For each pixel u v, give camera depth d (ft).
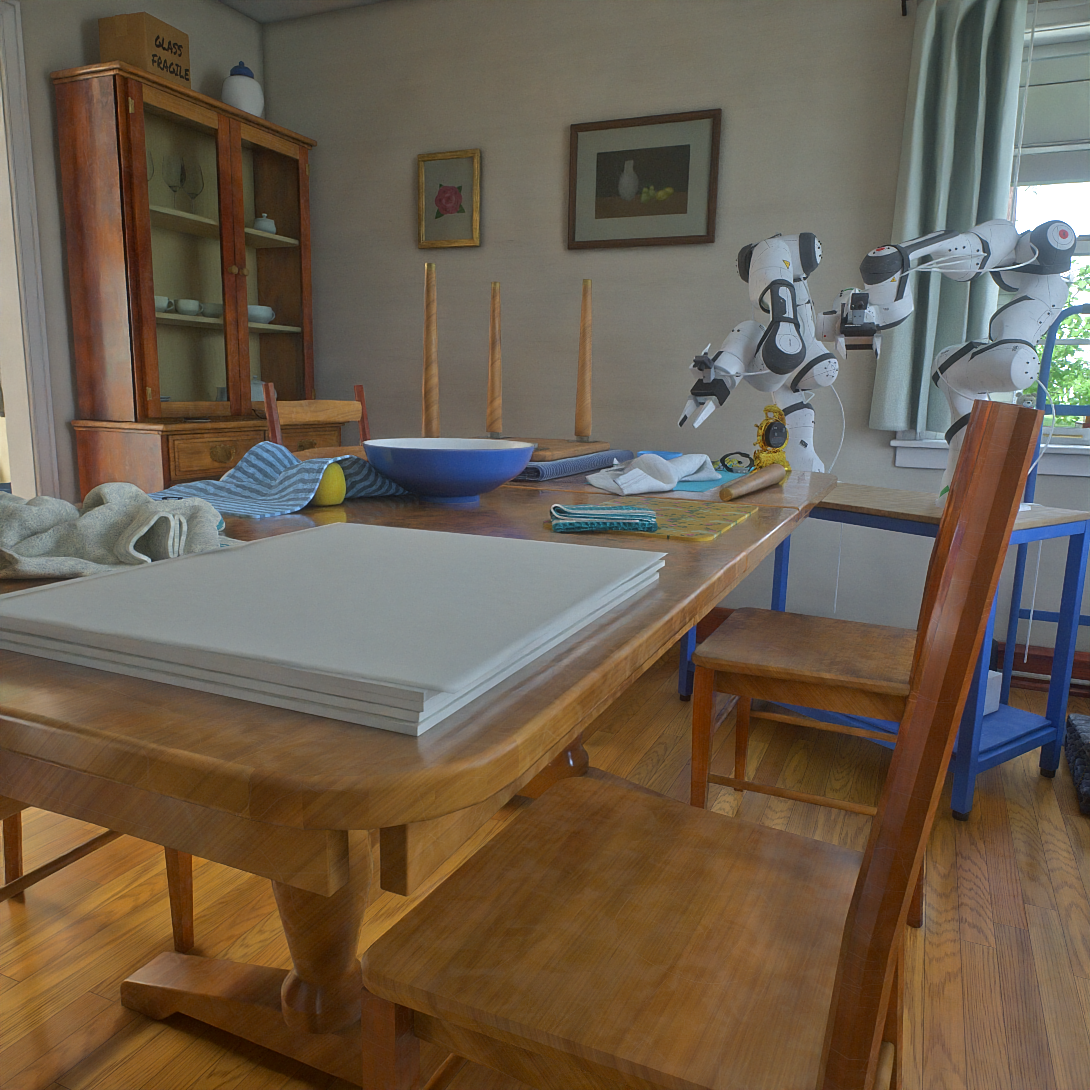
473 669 1.670
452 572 2.533
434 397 6.406
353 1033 3.741
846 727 6.376
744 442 10.277
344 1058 3.749
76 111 9.210
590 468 6.574
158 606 2.080
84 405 9.860
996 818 6.469
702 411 6.676
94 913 5.076
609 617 2.391
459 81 11.017
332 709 1.622
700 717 5.429
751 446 10.252
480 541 3.050
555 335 11.033
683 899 2.800
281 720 1.611
